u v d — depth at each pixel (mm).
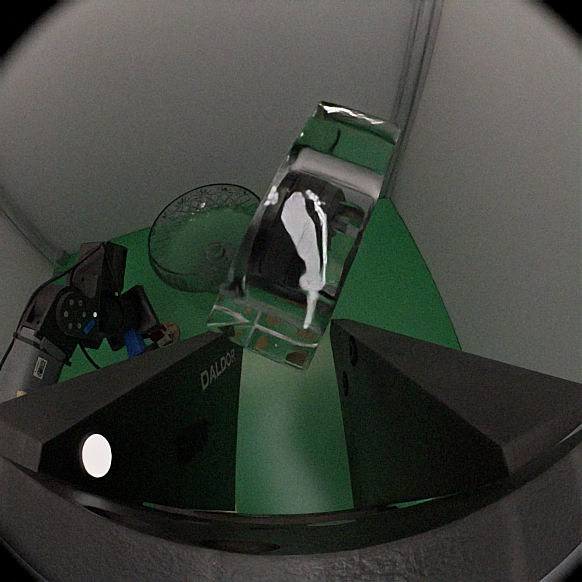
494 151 287
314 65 360
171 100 360
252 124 468
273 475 392
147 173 498
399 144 539
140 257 602
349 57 346
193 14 205
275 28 273
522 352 316
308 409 450
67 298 182
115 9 125
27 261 455
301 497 373
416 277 580
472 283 437
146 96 329
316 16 256
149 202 577
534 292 281
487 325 406
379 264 594
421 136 465
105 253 241
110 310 266
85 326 211
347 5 232
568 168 162
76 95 244
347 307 543
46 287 180
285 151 553
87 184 446
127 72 263
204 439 52
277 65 350
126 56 230
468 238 422
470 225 407
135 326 353
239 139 495
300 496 374
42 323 153
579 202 163
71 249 601
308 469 398
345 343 77
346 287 565
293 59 342
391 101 450
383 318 533
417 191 556
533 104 167
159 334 458
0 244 330
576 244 186
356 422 63
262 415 444
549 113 150
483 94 247
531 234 267
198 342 67
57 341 174
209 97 382
